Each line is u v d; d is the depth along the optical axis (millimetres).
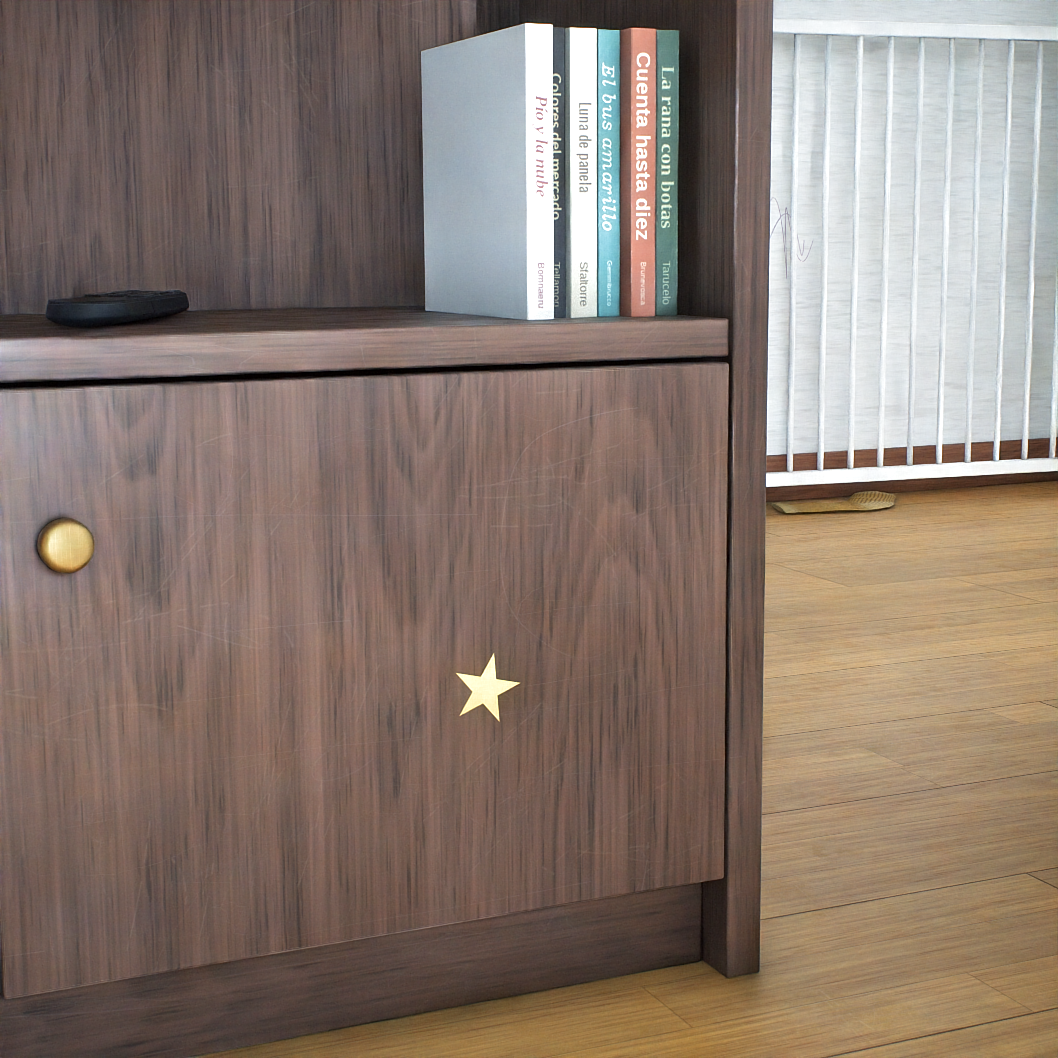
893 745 1625
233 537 950
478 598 1012
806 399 3126
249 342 943
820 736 1656
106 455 918
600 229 1078
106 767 941
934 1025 1050
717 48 1047
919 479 3230
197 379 1237
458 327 989
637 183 1070
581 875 1064
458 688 1015
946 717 1718
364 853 1006
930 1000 1084
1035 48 3211
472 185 1114
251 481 950
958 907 1234
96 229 1196
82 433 911
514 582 1019
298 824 988
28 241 1180
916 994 1093
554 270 1070
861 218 3118
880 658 1959
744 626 1085
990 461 3105
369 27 1250
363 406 969
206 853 969
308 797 988
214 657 956
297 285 1256
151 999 1001
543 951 1096
